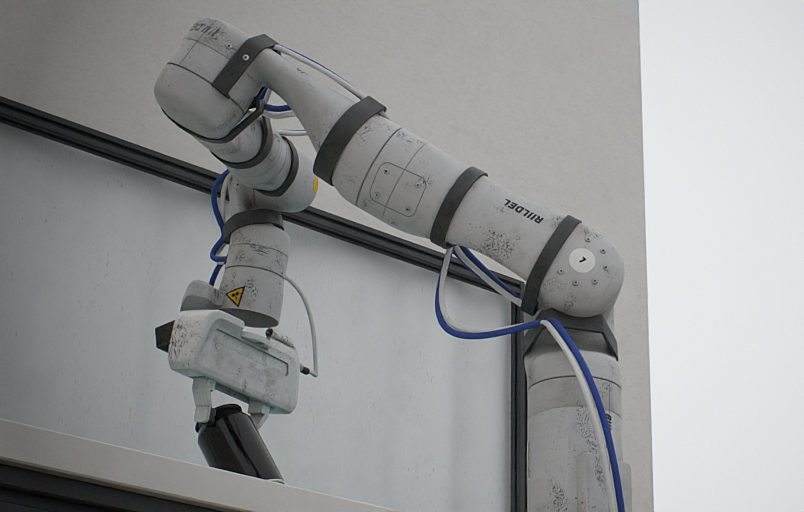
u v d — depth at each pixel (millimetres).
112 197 2927
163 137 3071
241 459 1949
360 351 3191
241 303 2011
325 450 3074
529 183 3695
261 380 2036
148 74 3088
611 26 4046
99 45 3033
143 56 3092
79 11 3025
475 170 1757
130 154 2914
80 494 1249
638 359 3772
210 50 1754
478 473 3330
